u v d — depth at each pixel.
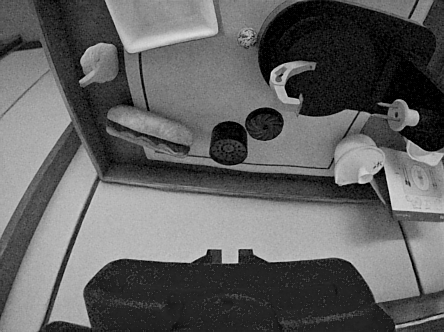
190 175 0.478
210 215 0.445
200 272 0.161
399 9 0.216
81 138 0.369
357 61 0.222
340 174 0.377
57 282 0.331
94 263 0.359
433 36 0.200
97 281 0.130
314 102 0.266
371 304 0.108
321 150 0.419
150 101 0.360
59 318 0.286
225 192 0.461
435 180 0.383
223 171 0.485
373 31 0.214
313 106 0.267
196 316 0.115
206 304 0.114
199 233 0.418
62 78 0.284
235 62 0.304
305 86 0.255
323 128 0.379
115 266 0.162
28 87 0.724
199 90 0.342
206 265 0.172
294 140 0.405
